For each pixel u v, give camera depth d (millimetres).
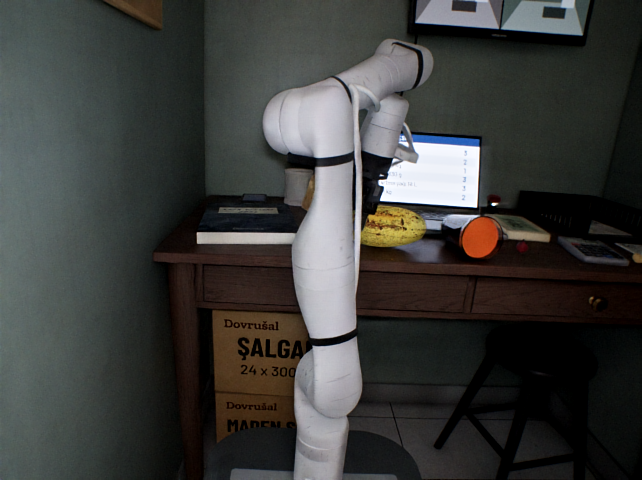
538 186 1376
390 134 804
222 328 1219
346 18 1251
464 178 1204
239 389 1282
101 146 650
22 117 446
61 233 548
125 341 794
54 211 528
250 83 1335
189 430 1049
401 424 1556
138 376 870
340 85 655
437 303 907
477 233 860
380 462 976
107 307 707
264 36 1284
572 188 1369
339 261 627
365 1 1230
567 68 1247
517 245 913
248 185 1444
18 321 462
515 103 1295
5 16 400
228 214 1064
